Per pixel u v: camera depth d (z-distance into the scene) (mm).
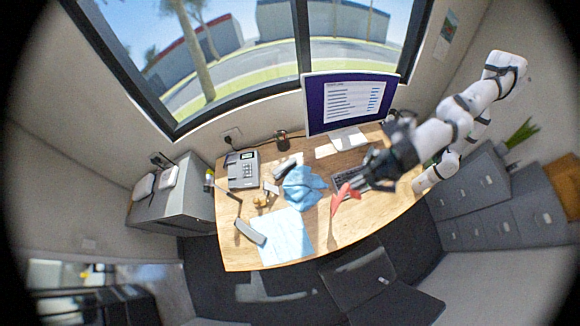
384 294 393
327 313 653
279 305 742
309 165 671
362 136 723
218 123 575
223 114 557
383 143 699
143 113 281
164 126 441
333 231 499
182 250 1013
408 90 684
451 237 585
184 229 766
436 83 604
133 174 466
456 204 587
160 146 479
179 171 537
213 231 1108
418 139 173
